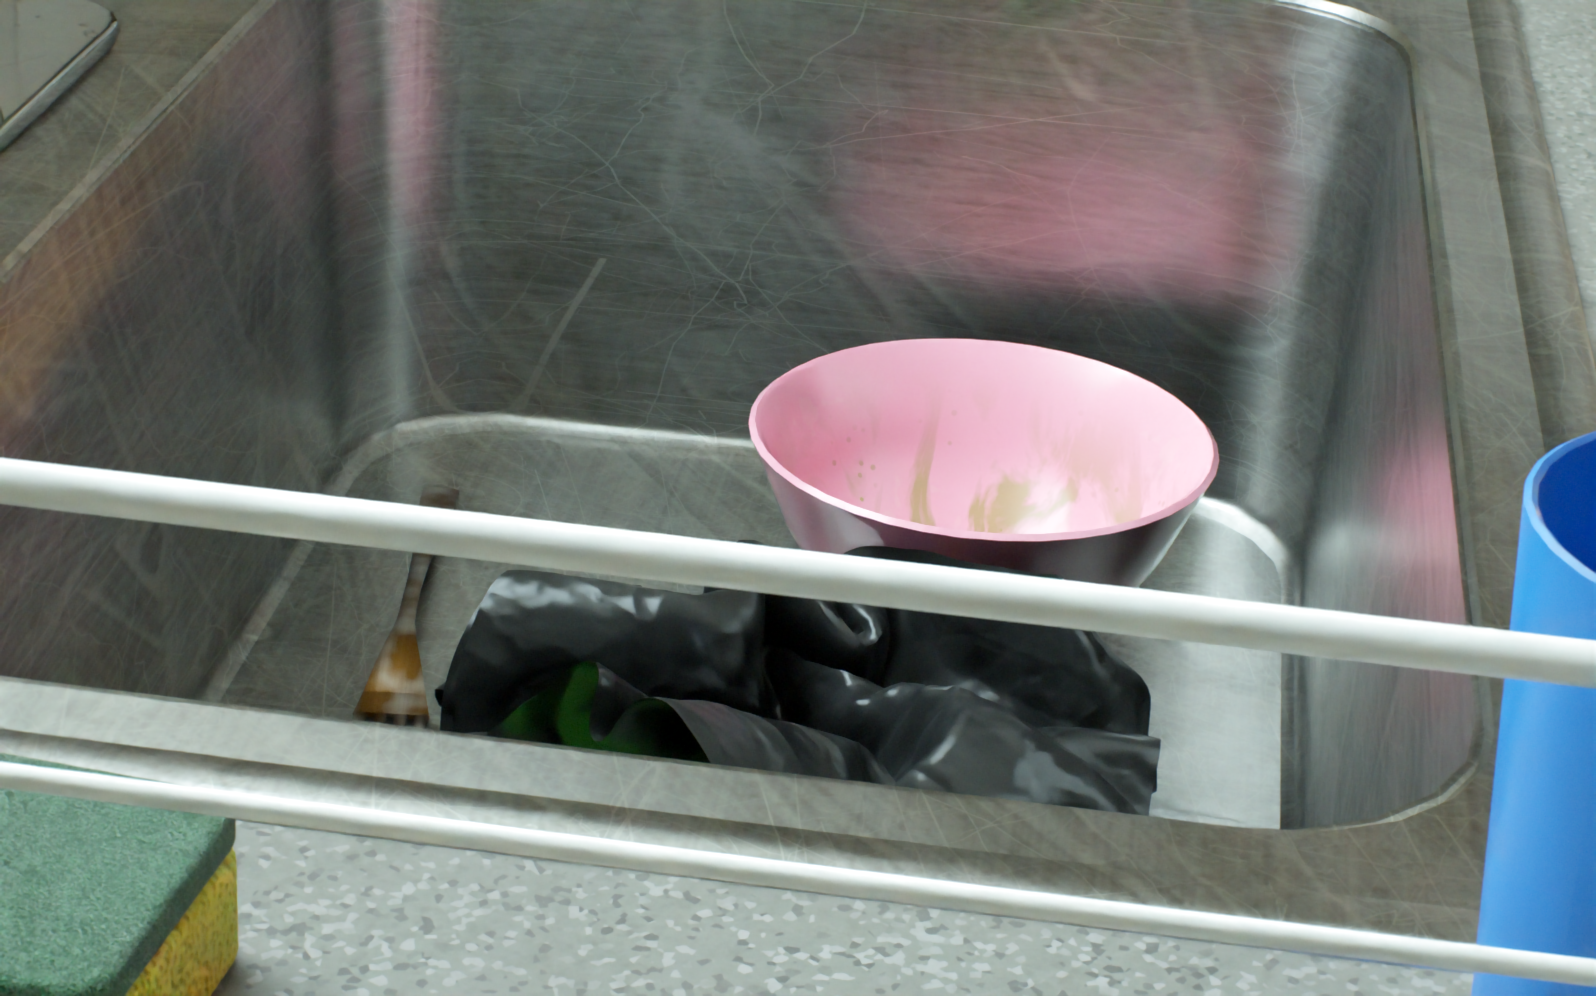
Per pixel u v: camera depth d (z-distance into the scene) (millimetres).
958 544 997
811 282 1178
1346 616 437
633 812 610
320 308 1128
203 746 623
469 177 1177
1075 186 1151
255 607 1066
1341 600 980
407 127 1160
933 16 1134
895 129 1152
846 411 1115
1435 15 1104
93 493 452
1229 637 437
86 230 888
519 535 446
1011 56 1136
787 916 586
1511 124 1000
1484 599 711
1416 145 990
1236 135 1135
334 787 610
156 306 952
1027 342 1176
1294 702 1052
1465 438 788
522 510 1149
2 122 904
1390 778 790
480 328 1199
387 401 1191
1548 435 791
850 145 1156
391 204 1166
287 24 1068
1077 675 979
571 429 1209
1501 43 1075
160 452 963
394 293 1179
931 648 1010
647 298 1189
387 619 1070
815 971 571
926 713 947
